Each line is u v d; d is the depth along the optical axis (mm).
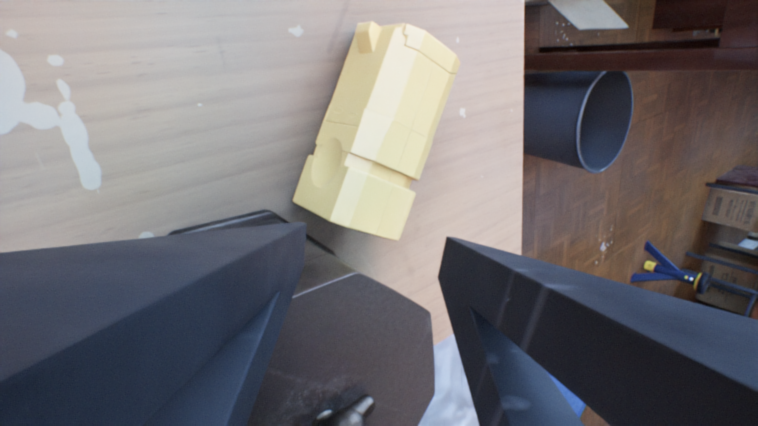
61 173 118
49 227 120
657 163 2104
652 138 1993
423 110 145
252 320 65
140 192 132
